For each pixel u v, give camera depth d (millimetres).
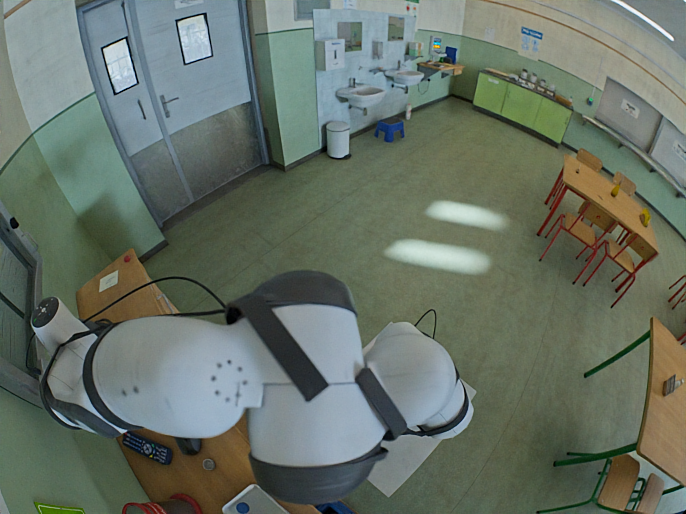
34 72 558
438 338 1483
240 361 176
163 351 141
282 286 218
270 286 220
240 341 187
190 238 2083
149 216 1775
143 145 1722
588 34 2021
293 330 195
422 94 3952
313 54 2098
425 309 1623
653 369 496
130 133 1578
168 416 126
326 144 2949
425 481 936
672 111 1344
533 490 754
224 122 2209
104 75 1151
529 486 781
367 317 1600
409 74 3102
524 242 1997
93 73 1046
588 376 1114
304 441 153
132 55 1232
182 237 2094
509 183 2614
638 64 1525
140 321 180
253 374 176
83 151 1122
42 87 664
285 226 2152
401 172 2682
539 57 3050
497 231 2089
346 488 145
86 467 253
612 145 2823
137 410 132
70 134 990
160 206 2131
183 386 133
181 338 152
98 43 960
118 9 903
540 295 1629
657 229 2150
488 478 884
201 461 456
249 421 175
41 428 204
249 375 174
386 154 2944
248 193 2477
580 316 1461
